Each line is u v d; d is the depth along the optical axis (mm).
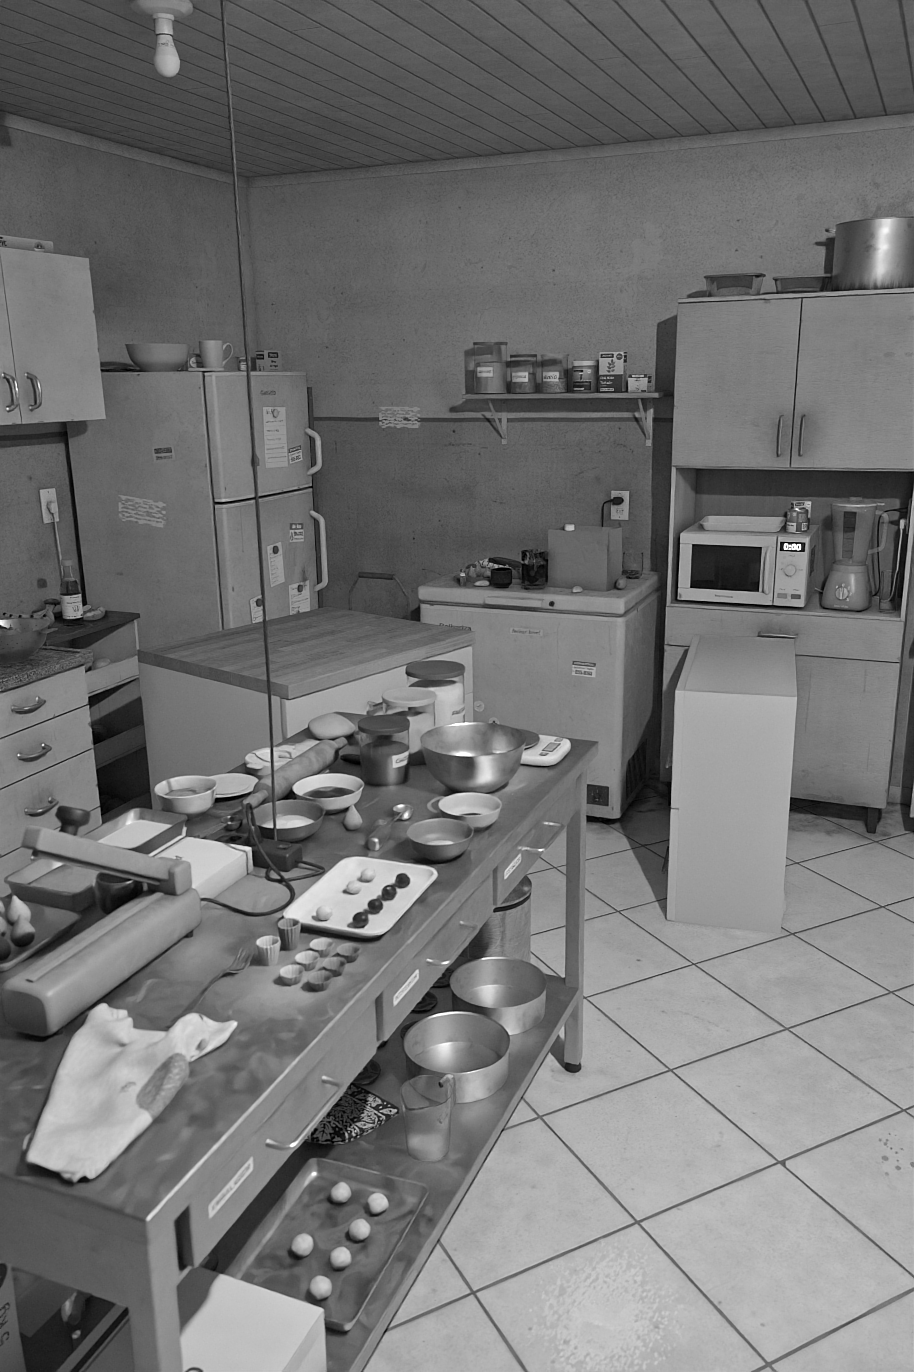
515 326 4614
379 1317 1809
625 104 3659
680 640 4267
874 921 3562
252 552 3978
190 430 3785
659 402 4469
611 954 3380
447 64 3148
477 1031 2513
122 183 4199
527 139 4179
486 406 4751
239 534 3903
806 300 3793
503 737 2395
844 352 3790
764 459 3978
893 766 4487
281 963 1651
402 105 3620
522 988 2744
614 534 4194
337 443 5069
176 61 2635
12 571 3873
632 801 4569
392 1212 2027
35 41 2907
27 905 1808
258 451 3951
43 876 1902
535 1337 2060
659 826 4316
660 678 4766
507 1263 2227
